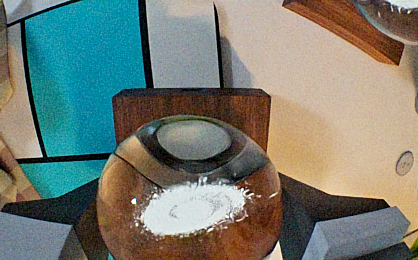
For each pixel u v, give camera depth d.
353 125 0.167
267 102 0.131
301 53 0.150
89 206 0.083
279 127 0.165
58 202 0.082
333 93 0.159
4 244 0.053
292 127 0.165
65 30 0.134
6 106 0.146
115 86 0.148
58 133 0.156
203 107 0.130
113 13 0.134
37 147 0.158
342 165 0.177
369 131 0.170
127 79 0.147
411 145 0.177
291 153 0.171
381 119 0.167
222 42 0.146
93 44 0.139
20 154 0.159
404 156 0.178
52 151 0.159
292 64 0.152
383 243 0.068
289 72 0.154
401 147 0.177
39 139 0.156
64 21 0.132
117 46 0.141
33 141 0.156
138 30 0.139
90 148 0.160
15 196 0.168
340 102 0.162
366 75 0.156
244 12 0.141
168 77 0.149
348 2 0.117
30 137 0.155
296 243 0.087
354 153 0.175
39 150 0.159
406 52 0.151
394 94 0.161
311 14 0.127
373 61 0.153
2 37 0.128
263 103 0.131
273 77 0.154
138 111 0.129
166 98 0.128
